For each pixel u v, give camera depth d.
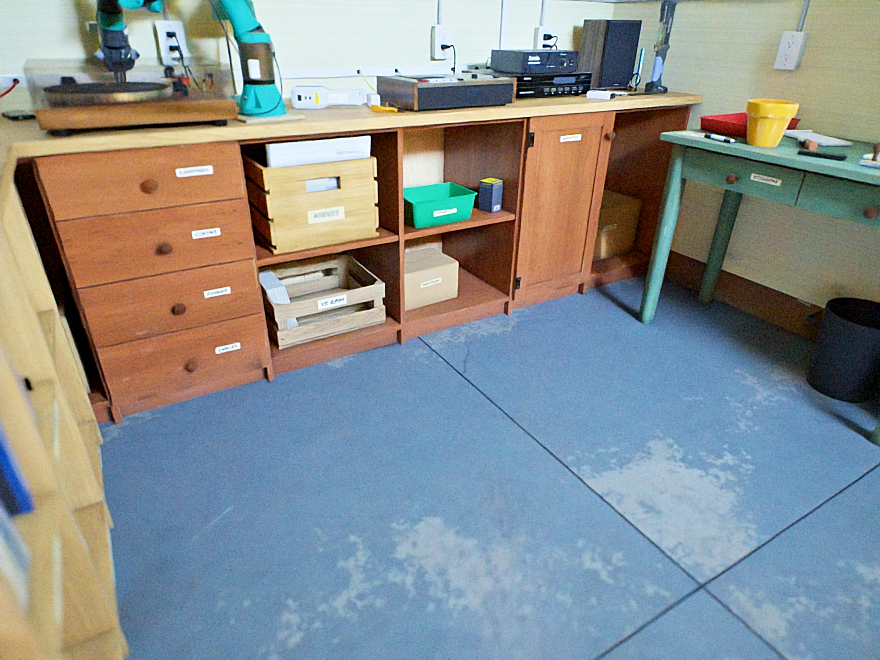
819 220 2.082
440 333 2.208
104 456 1.562
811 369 1.918
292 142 1.641
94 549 1.184
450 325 2.247
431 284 2.196
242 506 1.410
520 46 2.459
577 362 2.035
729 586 1.231
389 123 1.684
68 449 1.213
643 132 2.602
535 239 2.231
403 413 1.755
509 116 1.892
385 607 1.174
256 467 1.534
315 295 2.271
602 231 2.609
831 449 1.637
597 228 2.580
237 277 1.664
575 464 1.564
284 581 1.224
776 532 1.365
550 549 1.310
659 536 1.348
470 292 2.338
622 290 2.593
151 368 1.646
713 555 1.302
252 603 1.177
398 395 1.839
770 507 1.435
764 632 1.139
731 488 1.492
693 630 1.140
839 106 1.942
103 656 0.987
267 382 1.892
